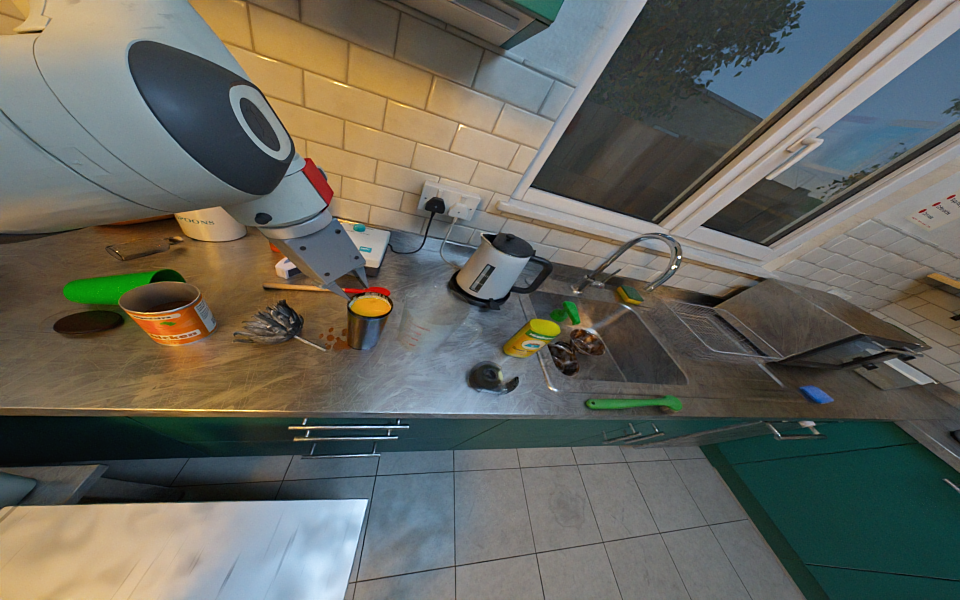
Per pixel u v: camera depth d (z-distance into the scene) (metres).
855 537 1.016
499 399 0.519
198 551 0.319
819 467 1.135
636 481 1.306
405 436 0.765
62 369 0.354
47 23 0.111
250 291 0.541
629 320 0.985
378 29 0.472
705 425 0.978
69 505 0.317
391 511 0.945
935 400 1.189
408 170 0.675
